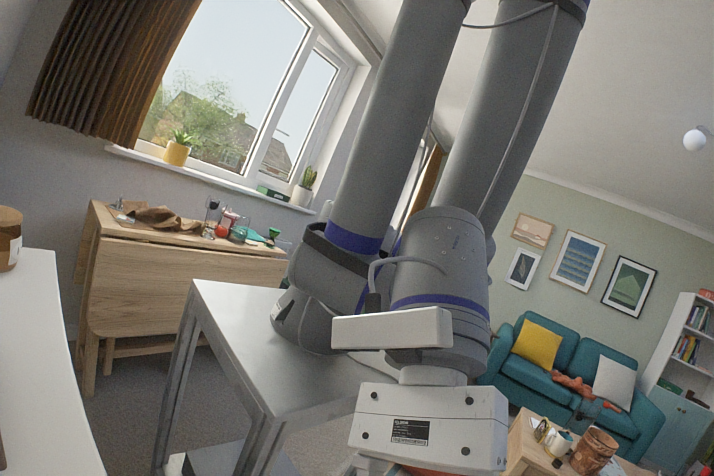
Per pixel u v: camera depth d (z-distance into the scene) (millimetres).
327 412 413
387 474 1113
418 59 311
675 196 1721
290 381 416
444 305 232
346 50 1864
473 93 371
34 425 170
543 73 297
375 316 198
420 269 265
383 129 339
